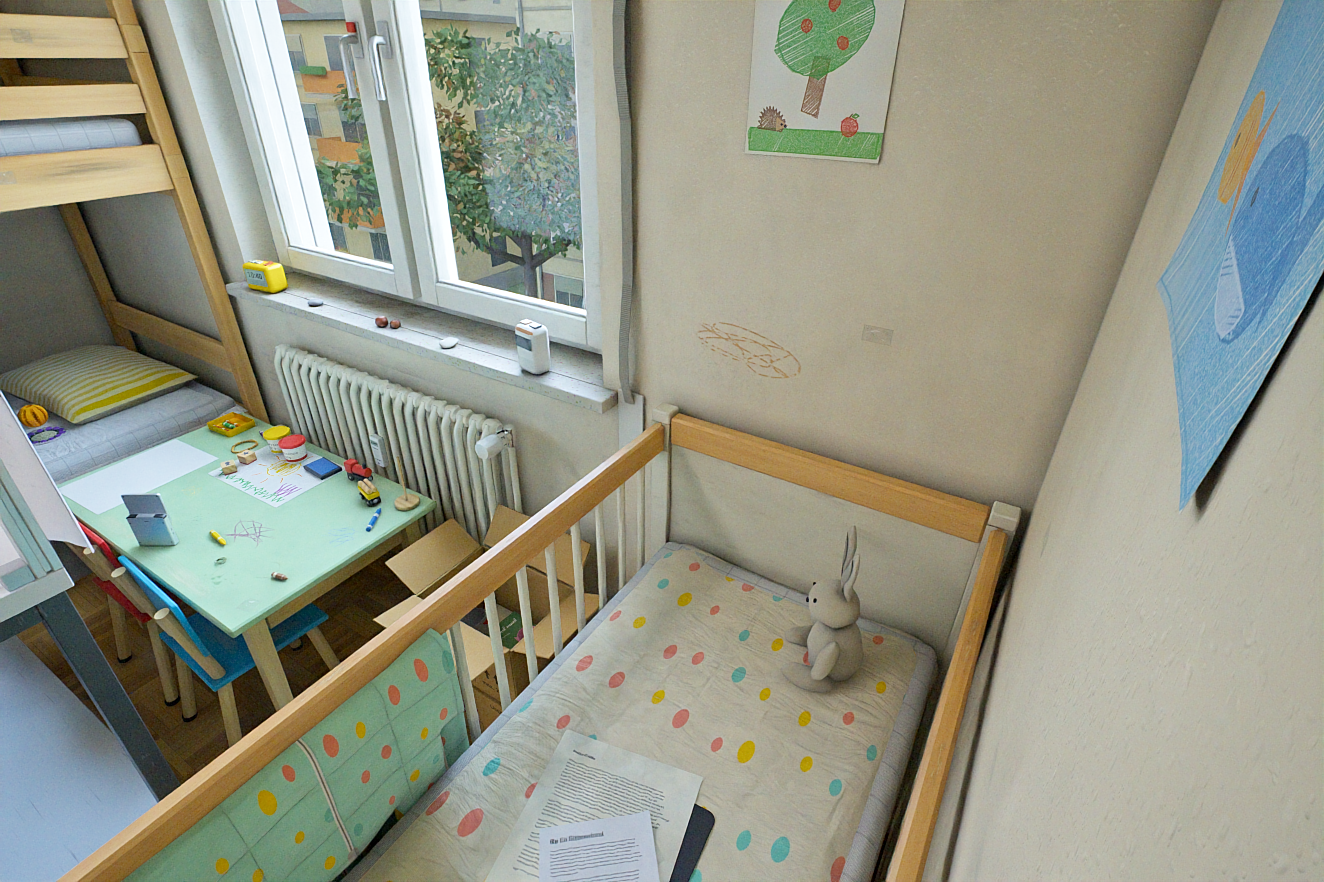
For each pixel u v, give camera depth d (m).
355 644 1.893
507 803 0.897
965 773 0.746
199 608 1.334
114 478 1.728
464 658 0.954
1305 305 0.200
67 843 1.191
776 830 0.869
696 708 1.034
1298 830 0.122
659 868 0.827
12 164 1.606
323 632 1.931
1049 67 0.796
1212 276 0.318
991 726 0.645
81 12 1.895
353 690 0.779
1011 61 0.813
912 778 1.142
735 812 0.892
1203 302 0.320
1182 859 0.163
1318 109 0.235
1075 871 0.243
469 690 0.986
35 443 1.950
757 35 0.953
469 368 1.542
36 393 2.105
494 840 0.856
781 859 0.836
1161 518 0.282
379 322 1.699
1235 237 0.296
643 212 1.182
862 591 1.219
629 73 1.071
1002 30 0.805
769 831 0.869
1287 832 0.125
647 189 1.158
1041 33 0.786
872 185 0.958
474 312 1.662
